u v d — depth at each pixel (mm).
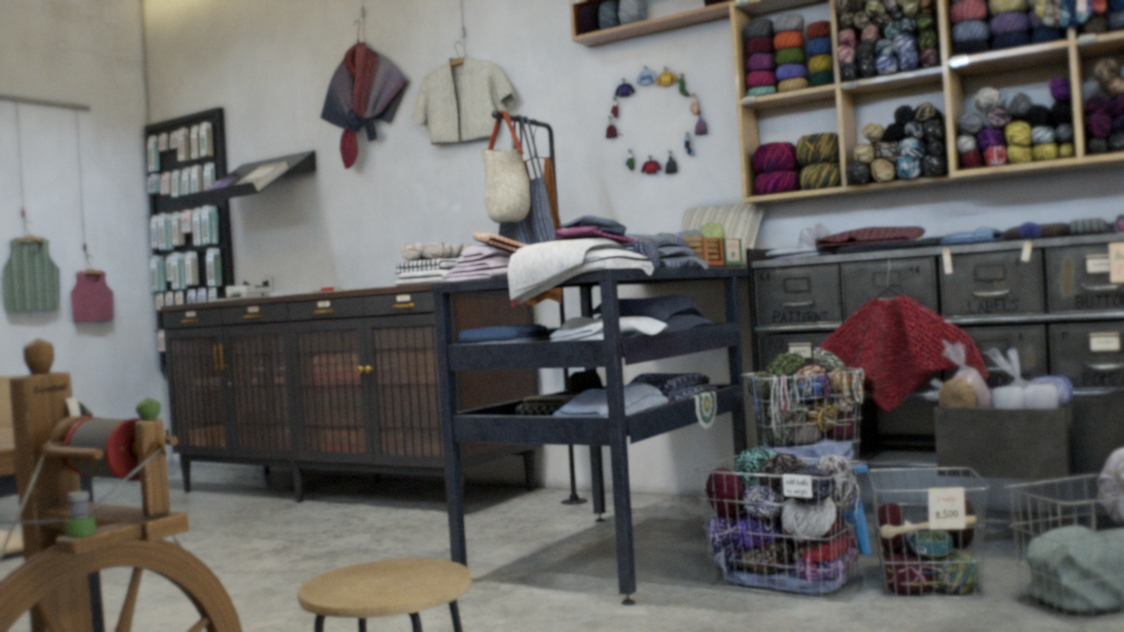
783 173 3977
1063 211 3579
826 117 4036
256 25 5825
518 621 2829
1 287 5552
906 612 2674
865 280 3577
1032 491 3683
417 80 5182
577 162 4684
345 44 5445
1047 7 3274
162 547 1375
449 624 2839
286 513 4611
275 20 5736
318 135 5589
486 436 3169
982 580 2760
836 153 3878
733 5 4017
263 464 4977
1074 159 3286
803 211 4109
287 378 4813
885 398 3516
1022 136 3409
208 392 5144
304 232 5687
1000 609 2636
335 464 4701
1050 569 2557
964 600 2735
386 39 5283
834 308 3657
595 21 4448
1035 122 3385
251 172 5682
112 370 6131
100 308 5988
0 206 5564
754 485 3013
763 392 3354
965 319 3404
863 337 3513
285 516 4542
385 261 5363
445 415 3245
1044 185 3609
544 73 4758
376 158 5362
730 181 4276
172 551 1388
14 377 1307
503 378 4571
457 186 5074
